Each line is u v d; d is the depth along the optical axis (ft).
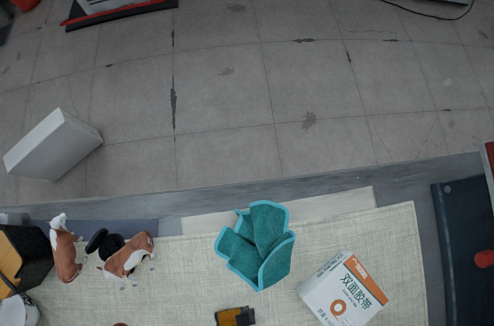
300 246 1.426
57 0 4.934
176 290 1.362
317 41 4.593
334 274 1.220
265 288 1.322
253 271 1.345
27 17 4.842
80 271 1.284
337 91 4.352
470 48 4.731
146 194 1.488
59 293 1.327
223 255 1.399
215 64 4.444
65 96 4.309
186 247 1.417
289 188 1.504
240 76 4.391
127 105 4.259
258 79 4.381
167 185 3.955
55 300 1.315
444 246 1.368
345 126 4.205
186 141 4.117
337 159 4.075
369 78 4.431
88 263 1.379
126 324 1.280
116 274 1.214
